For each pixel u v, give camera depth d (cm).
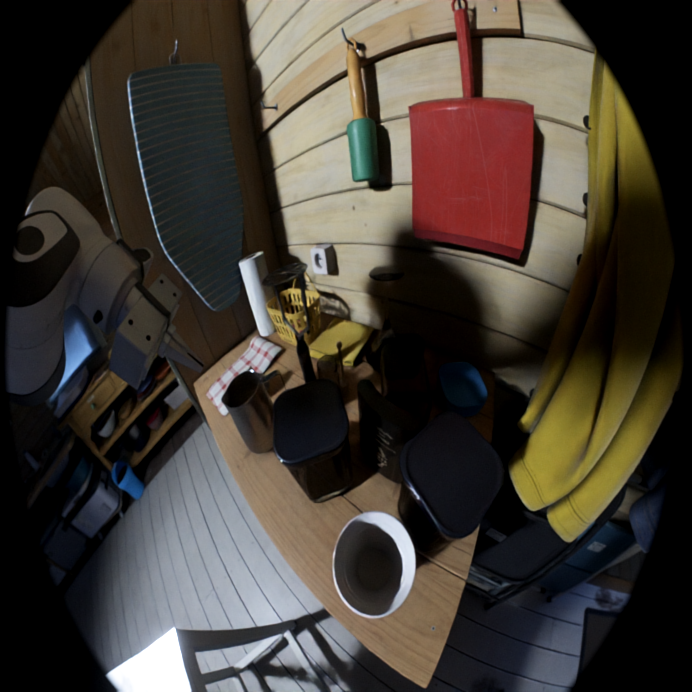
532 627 30.2
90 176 44.3
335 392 25.3
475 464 15.4
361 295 55.9
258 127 45.1
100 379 75.0
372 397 23.0
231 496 108.9
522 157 15.1
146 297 16.6
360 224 45.2
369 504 26.1
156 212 30.8
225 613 58.8
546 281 23.0
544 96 10.0
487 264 30.6
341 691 37.1
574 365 13.1
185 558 75.4
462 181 23.2
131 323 13.4
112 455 104.6
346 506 26.4
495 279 30.4
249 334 68.6
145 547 71.7
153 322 16.8
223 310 58.8
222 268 52.0
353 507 26.2
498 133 15.7
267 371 51.7
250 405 29.0
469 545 18.6
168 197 32.3
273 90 37.1
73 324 62.6
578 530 10.2
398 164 32.5
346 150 37.2
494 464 14.7
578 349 12.6
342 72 26.1
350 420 37.4
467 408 29.3
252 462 33.1
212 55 25.9
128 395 122.2
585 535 17.8
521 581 33.9
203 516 97.2
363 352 50.6
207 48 23.5
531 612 35.2
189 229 40.0
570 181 13.2
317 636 55.6
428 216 30.3
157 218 31.5
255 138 49.7
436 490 14.9
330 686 38.9
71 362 63.2
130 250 14.5
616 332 6.4
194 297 49.0
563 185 14.4
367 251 47.7
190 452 134.5
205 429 152.0
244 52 32.4
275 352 54.7
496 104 13.6
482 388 31.7
